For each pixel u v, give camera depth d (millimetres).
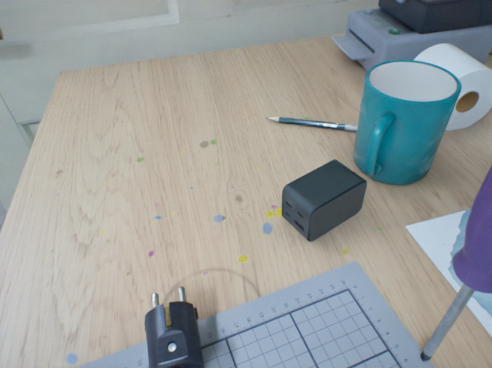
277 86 535
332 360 251
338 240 328
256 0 675
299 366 250
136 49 671
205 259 320
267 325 272
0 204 1681
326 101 499
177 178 399
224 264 316
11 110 689
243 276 306
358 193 327
